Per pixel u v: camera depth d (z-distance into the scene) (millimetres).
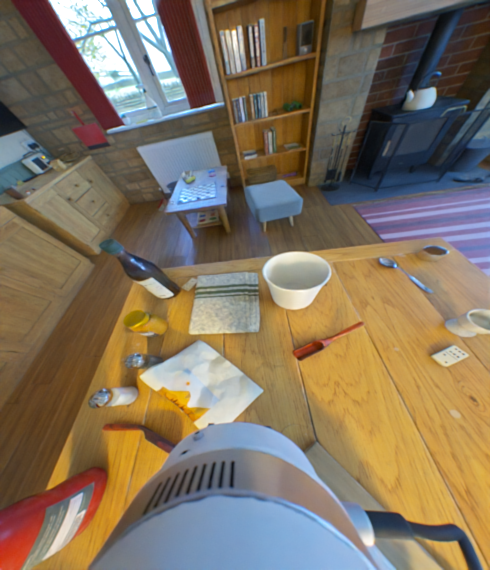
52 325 1456
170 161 2151
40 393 1146
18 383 1213
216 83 1731
